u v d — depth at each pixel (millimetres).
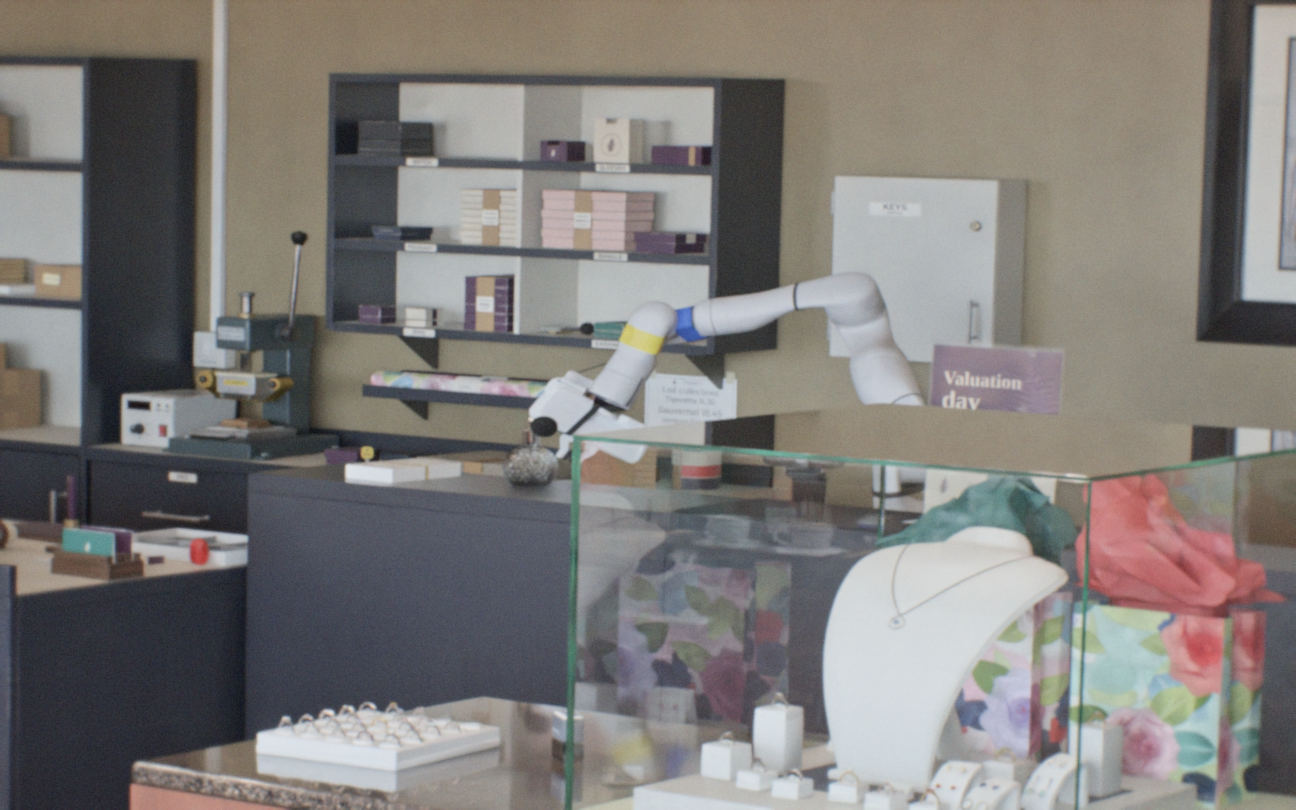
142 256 7818
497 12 7436
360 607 5703
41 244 8190
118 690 5661
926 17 6862
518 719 4373
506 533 5526
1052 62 6718
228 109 7872
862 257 6869
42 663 5528
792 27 7034
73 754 5597
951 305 6768
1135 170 6640
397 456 7384
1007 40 6768
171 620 5739
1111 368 6702
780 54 7055
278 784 3948
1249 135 6467
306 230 7775
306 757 4089
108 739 5654
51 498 7758
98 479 7726
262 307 7864
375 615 5687
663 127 7214
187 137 7892
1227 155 6500
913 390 5737
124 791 5692
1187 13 6554
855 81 6963
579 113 7317
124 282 7783
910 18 6883
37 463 7824
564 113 7279
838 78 6985
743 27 7098
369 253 7557
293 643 5789
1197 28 6545
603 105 7292
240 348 7575
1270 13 6428
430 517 5608
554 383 5990
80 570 5689
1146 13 6600
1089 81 6678
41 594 5510
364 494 5679
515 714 4408
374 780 3975
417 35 7559
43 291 7917
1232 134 6485
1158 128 6606
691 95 7169
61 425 8202
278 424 7681
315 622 5759
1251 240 6486
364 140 7428
